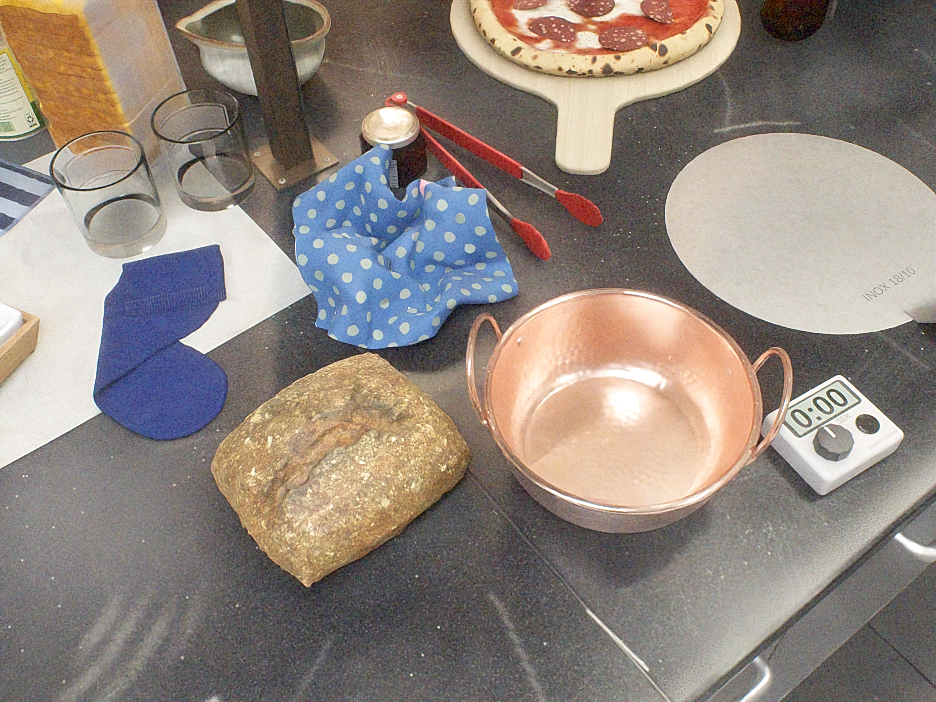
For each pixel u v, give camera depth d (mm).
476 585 663
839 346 790
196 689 621
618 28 1062
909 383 765
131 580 671
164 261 851
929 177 920
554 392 765
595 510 615
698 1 1086
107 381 769
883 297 822
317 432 646
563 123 970
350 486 630
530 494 674
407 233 837
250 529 649
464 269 845
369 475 635
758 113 988
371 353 737
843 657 1551
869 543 677
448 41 1083
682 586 659
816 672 1537
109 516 703
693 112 992
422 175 938
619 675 621
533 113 996
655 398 759
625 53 1008
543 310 723
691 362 743
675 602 652
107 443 744
